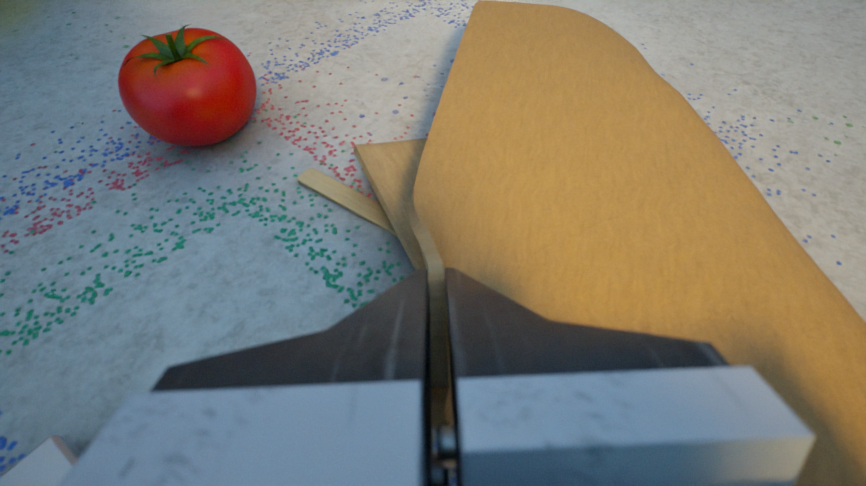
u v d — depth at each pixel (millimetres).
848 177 224
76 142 237
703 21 319
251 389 60
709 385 57
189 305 178
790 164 230
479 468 51
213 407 57
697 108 258
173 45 205
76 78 273
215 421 55
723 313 129
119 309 177
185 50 211
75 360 164
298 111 254
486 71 206
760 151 236
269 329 172
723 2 337
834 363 115
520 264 152
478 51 218
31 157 230
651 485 53
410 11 326
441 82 272
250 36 304
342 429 53
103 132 242
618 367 64
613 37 230
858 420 105
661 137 176
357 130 244
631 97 191
